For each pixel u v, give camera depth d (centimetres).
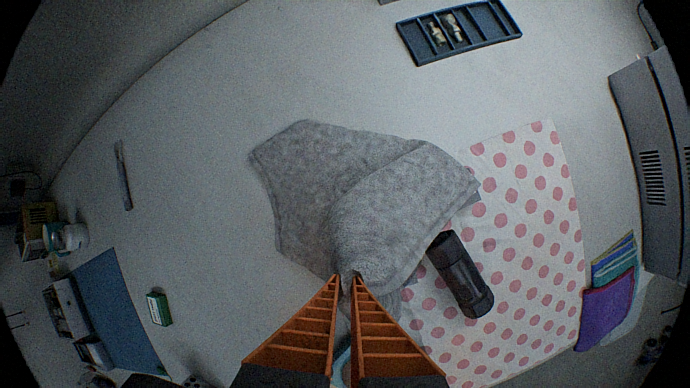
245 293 38.4
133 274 43.4
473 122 31.9
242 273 38.3
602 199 28.2
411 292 33.7
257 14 36.7
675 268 14.3
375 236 20.6
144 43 34.3
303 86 35.7
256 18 36.7
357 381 7.0
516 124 30.8
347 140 32.3
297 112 35.9
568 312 29.5
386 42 33.4
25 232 35.2
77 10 17.2
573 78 28.3
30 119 26.0
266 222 37.2
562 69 28.7
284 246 34.7
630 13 21.6
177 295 41.1
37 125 29.5
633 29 22.4
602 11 24.8
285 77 36.1
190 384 38.5
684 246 12.1
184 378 42.6
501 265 31.6
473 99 31.8
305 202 33.6
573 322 29.3
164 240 41.0
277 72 36.3
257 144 37.1
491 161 31.6
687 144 9.9
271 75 36.5
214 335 40.0
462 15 31.0
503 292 31.6
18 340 25.9
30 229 37.6
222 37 37.9
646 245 24.1
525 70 30.0
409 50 32.7
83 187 46.7
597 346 95.2
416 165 28.9
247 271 38.1
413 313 33.8
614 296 25.2
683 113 9.1
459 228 32.6
